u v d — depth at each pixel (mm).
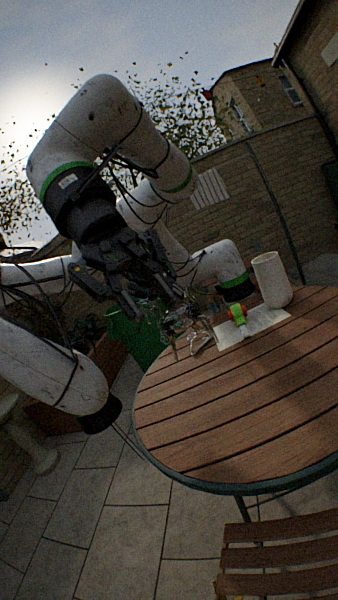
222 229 2787
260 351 600
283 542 567
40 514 1116
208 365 667
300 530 336
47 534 942
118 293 268
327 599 161
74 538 892
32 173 287
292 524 360
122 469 1322
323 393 374
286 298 713
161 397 633
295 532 338
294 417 367
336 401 341
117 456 1457
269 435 363
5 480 1415
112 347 2853
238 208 2666
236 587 272
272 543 584
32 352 379
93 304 3376
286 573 259
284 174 2420
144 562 686
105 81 228
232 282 963
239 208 2663
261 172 1981
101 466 1417
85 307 3411
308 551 281
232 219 2724
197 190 2139
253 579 277
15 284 428
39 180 279
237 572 526
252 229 2739
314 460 274
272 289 711
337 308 568
